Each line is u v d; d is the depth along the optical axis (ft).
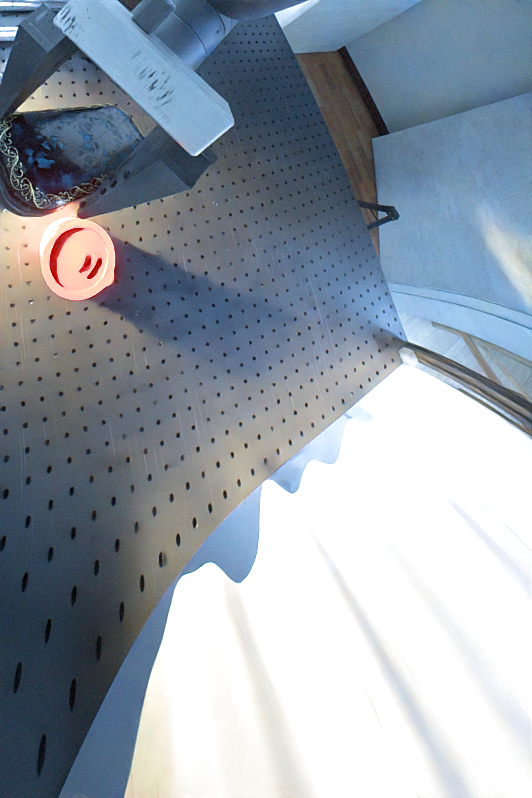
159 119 0.411
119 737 1.372
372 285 1.553
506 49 3.952
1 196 0.574
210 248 1.475
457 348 3.991
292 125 2.029
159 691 0.756
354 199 1.847
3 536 0.789
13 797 0.692
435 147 4.523
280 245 1.568
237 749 0.701
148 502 0.879
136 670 1.443
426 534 0.900
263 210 1.655
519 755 0.718
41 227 1.336
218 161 1.746
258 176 1.760
